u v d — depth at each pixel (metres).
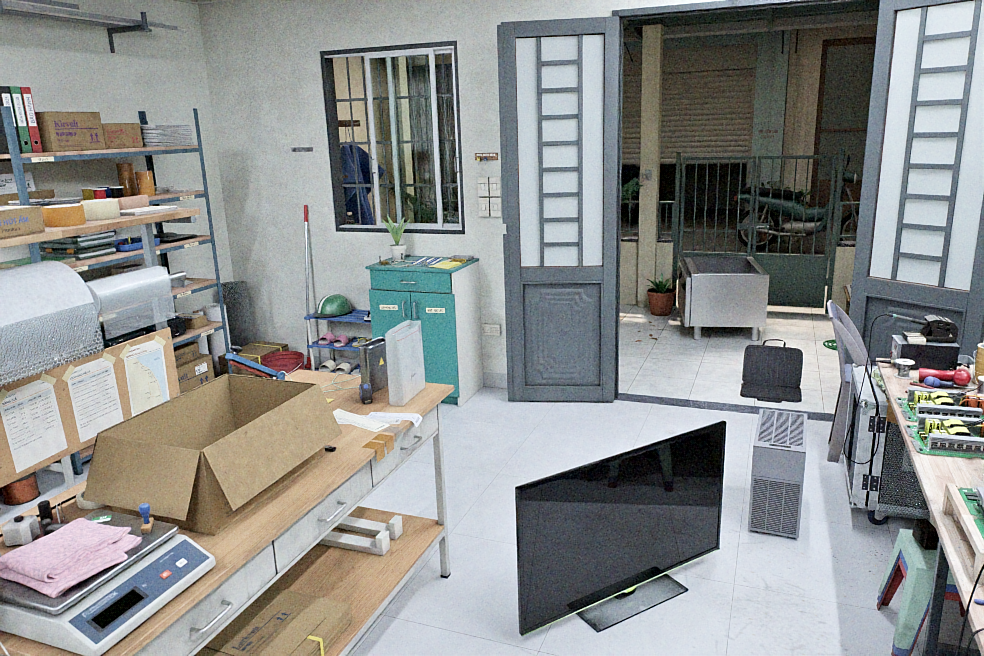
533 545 2.458
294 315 5.499
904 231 3.753
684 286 5.853
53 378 1.938
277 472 1.890
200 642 1.636
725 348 5.725
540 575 2.503
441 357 4.640
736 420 4.360
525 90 4.257
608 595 2.696
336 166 5.089
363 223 6.900
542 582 2.515
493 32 4.414
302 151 5.102
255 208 5.374
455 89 4.641
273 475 1.875
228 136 5.295
